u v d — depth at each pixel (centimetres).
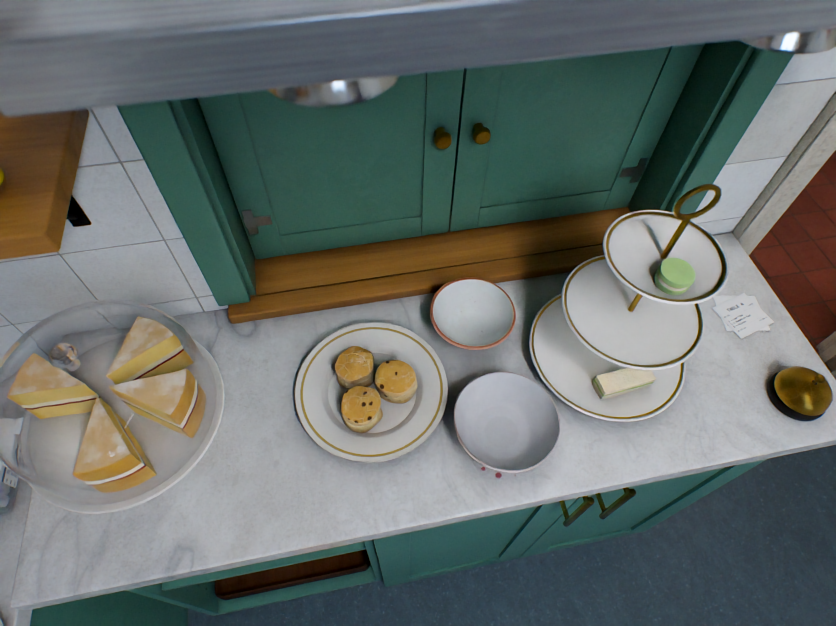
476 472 82.6
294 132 81.2
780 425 87.3
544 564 167.1
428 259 103.1
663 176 97.6
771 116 86.1
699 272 69.6
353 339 93.7
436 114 83.1
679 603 161.5
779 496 179.2
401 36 32.3
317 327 96.9
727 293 101.9
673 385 87.9
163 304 95.3
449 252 104.1
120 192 74.0
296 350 94.2
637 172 102.4
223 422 86.8
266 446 84.6
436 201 98.7
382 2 31.0
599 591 163.1
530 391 85.5
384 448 82.9
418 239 105.8
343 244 103.4
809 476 183.0
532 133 90.2
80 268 84.3
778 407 88.3
